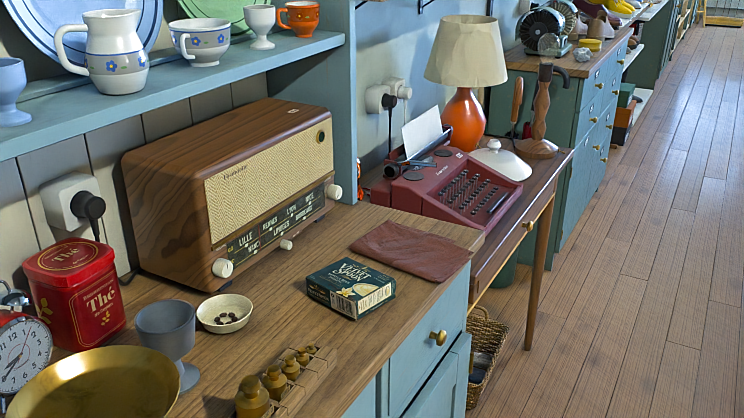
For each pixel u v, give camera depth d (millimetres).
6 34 784
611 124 3004
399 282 1016
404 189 1412
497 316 2384
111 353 665
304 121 1085
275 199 1044
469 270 1207
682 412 1937
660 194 3364
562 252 2814
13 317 753
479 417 1919
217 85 868
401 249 1094
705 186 3457
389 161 1475
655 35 5035
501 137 1981
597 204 3255
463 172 1542
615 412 1938
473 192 1557
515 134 2284
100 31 729
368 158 1771
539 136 1836
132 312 943
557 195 2522
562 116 2389
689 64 5999
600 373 2097
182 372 801
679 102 4880
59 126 671
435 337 1062
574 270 2679
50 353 801
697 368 2118
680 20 6282
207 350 864
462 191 1486
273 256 1090
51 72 847
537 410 1946
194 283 962
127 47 744
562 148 1899
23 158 839
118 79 749
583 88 2314
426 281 1019
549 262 2655
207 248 928
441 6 1980
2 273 848
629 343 2238
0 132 645
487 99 2573
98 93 774
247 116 1096
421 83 1974
